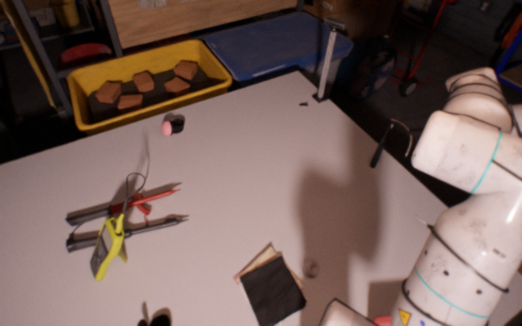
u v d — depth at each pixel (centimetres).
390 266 103.0
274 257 104.6
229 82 192.1
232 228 113.1
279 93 169.9
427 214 116.7
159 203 120.8
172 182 127.8
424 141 47.5
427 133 47.5
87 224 114.5
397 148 252.8
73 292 97.8
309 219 115.5
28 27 179.3
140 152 139.7
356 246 108.0
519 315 166.3
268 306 93.1
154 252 106.9
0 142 222.9
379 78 293.7
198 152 139.5
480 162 43.6
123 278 100.8
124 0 199.1
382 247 107.7
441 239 45.8
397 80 303.1
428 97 299.7
